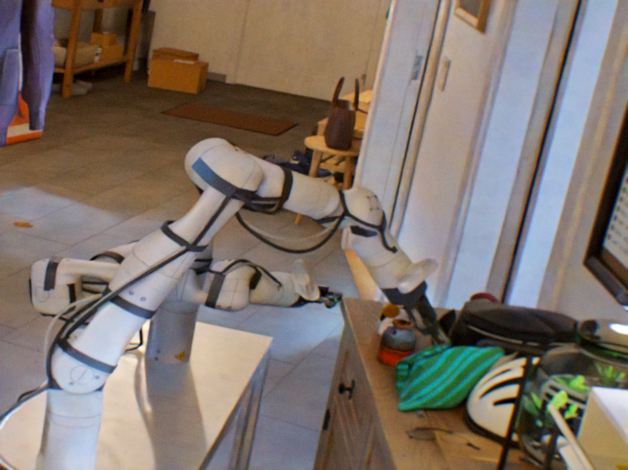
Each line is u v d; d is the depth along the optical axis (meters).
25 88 3.698
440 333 2.212
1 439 2.264
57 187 6.128
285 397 4.024
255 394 2.913
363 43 9.010
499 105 3.525
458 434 2.132
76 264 2.281
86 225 5.577
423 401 2.181
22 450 2.233
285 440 3.724
